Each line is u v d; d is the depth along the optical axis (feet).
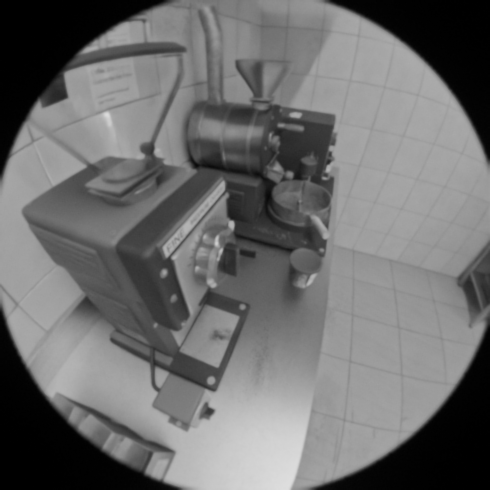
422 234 5.313
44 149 1.187
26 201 1.166
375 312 4.924
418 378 3.810
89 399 1.429
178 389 1.273
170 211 0.832
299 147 3.110
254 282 2.286
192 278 0.953
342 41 3.445
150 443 1.126
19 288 1.217
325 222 2.746
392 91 3.691
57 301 1.534
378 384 3.792
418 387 3.682
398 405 3.485
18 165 1.049
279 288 2.240
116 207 0.862
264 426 1.394
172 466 1.180
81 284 1.226
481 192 4.074
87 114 1.396
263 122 2.149
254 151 2.254
